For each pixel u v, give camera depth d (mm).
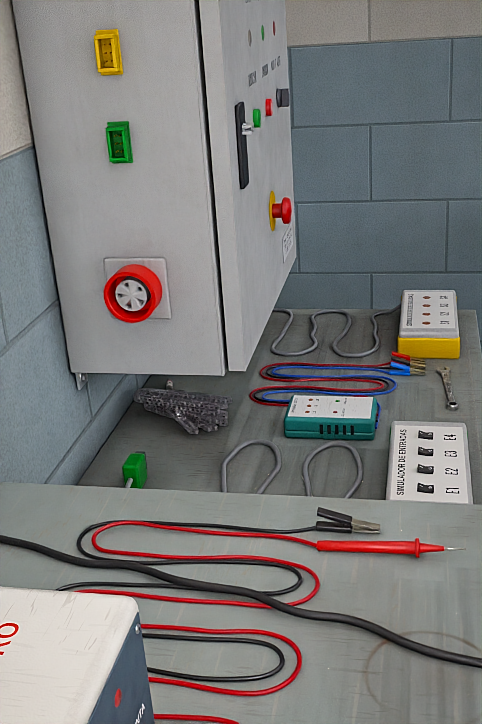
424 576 729
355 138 2275
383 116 2240
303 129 2292
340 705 607
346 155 2297
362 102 2236
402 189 2305
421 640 660
